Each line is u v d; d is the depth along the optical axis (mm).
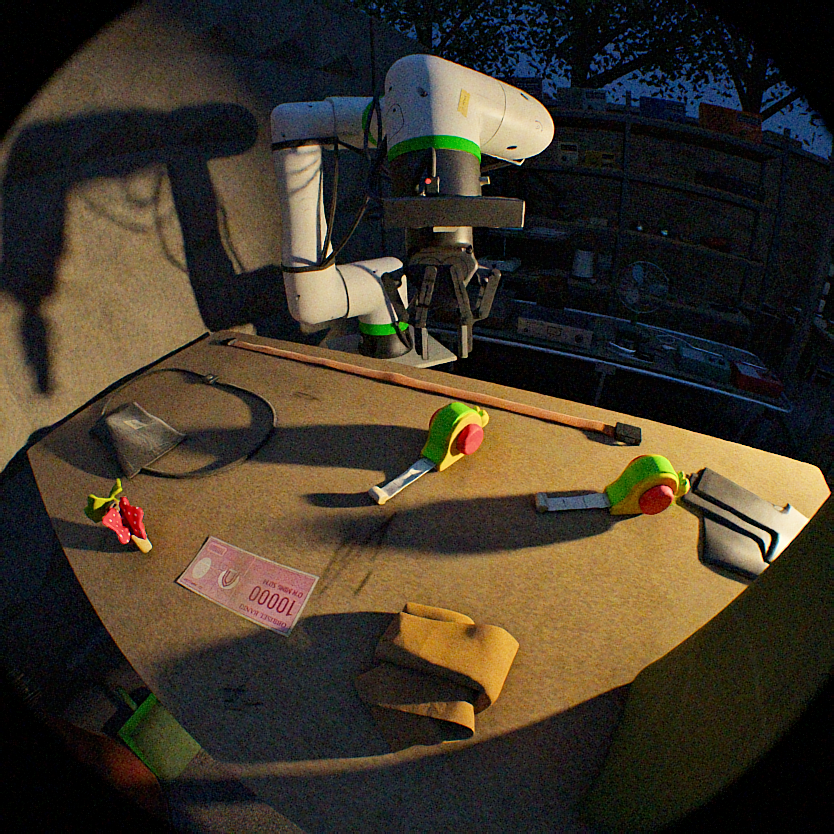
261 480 431
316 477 435
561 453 452
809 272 1878
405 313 385
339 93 1044
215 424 537
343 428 519
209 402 595
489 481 420
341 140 607
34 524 518
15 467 480
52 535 559
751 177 1818
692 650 146
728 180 1201
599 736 176
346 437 501
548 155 1668
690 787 66
